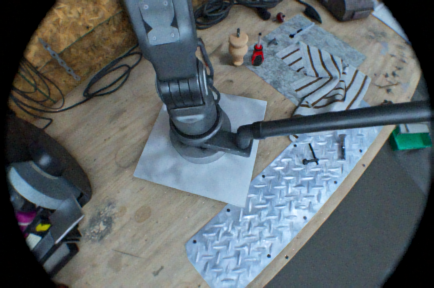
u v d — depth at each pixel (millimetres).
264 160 460
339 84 505
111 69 605
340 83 505
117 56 638
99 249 408
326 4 640
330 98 488
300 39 602
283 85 536
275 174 444
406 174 1210
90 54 564
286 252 382
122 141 508
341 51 573
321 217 402
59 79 543
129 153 493
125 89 576
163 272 384
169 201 440
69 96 589
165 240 409
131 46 649
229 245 394
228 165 446
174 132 378
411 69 536
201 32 646
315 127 248
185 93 263
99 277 384
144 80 583
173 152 469
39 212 346
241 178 433
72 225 299
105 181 469
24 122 348
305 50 576
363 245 1077
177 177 444
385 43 583
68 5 408
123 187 460
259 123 293
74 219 303
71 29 462
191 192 430
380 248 1055
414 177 1196
